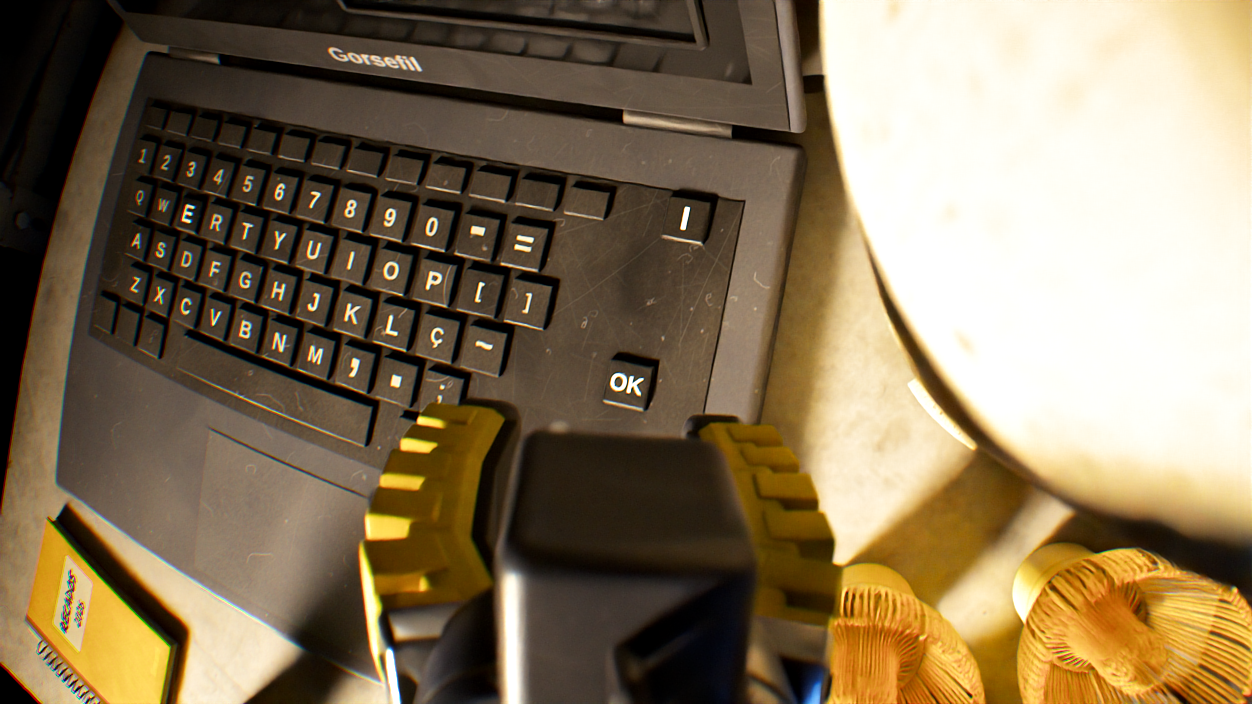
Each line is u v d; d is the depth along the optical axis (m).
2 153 0.337
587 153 0.292
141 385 0.285
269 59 0.319
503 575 0.062
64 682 0.256
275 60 0.319
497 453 0.147
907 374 0.270
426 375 0.273
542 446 0.081
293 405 0.273
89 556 0.277
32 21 0.364
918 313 0.068
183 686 0.254
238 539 0.259
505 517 0.068
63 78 0.363
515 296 0.276
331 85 0.317
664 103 0.280
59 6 0.362
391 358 0.274
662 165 0.287
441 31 0.271
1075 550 0.227
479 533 0.119
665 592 0.064
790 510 0.138
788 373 0.275
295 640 0.245
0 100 0.351
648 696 0.058
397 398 0.269
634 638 0.064
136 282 0.299
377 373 0.275
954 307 0.059
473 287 0.279
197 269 0.297
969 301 0.055
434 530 0.115
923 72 0.052
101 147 0.348
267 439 0.272
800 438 0.268
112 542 0.280
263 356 0.281
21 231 0.339
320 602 0.249
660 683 0.065
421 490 0.124
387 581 0.100
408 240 0.290
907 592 0.230
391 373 0.272
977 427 0.084
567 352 0.269
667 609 0.064
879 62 0.060
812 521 0.135
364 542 0.106
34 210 0.348
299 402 0.273
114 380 0.288
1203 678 0.160
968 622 0.241
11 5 0.364
